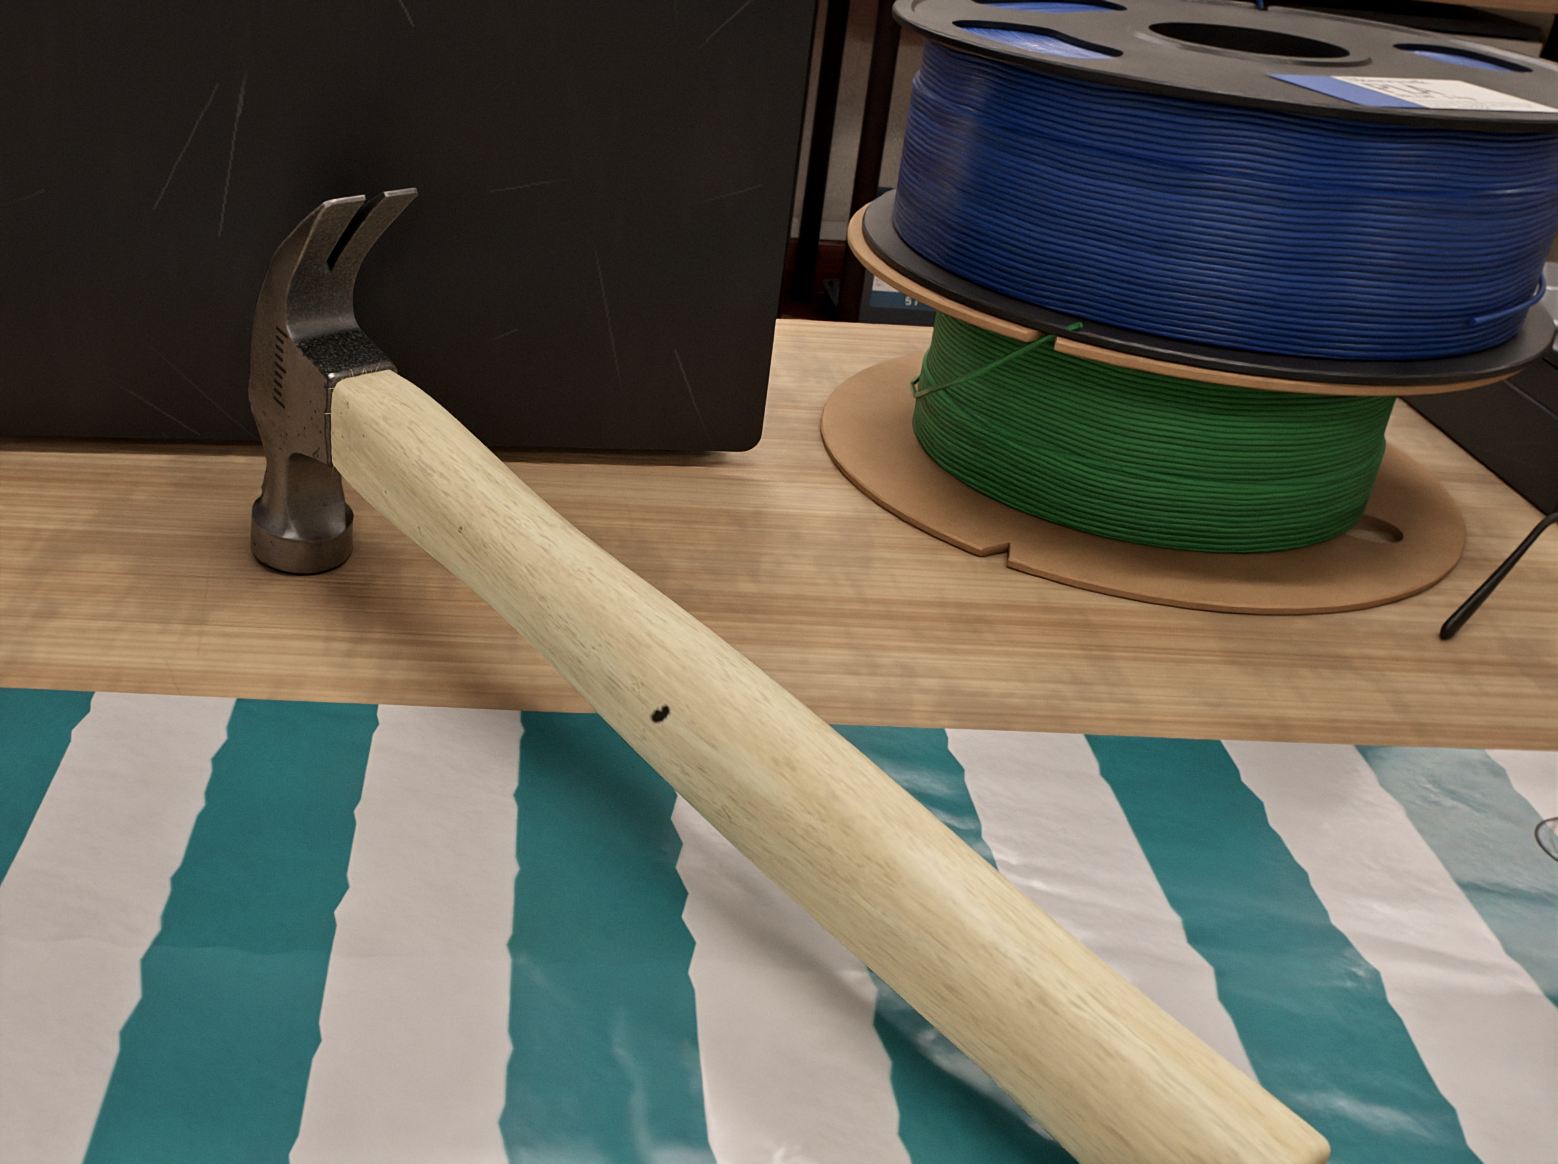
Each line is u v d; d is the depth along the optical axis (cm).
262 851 29.5
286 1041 25.2
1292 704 36.1
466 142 41.1
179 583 38.7
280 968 26.5
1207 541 42.1
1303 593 40.5
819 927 28.2
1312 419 40.7
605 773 32.1
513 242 42.5
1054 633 38.6
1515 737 35.3
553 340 44.1
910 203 43.6
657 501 44.2
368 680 35.2
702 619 38.3
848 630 38.2
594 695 29.3
